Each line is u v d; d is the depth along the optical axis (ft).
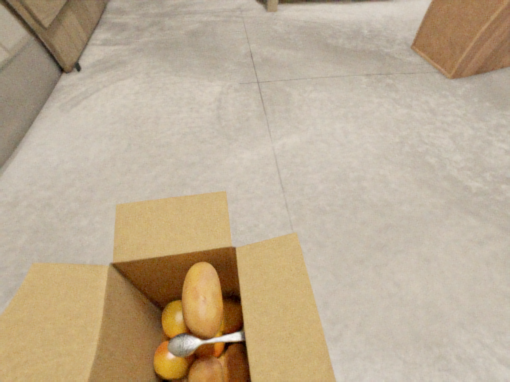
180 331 1.605
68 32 4.238
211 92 3.800
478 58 3.881
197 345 1.172
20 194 2.744
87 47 4.700
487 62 3.989
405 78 4.050
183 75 4.069
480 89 3.888
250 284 1.194
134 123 3.409
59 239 2.435
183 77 4.035
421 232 2.485
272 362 1.006
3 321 1.018
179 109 3.573
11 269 2.273
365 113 3.522
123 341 1.277
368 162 3.008
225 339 1.195
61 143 3.197
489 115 3.525
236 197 2.724
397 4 5.883
